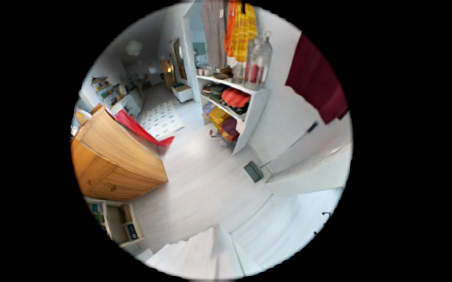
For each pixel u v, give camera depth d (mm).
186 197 796
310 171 261
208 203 751
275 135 647
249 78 341
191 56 1089
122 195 461
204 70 658
